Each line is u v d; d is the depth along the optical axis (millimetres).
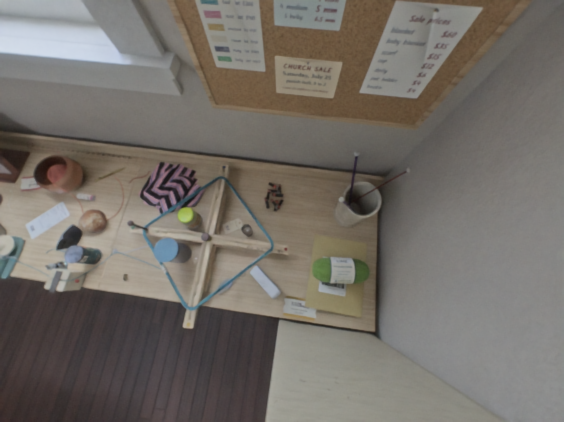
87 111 851
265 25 457
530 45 414
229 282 852
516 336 374
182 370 1600
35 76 682
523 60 423
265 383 1571
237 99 666
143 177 1058
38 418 1533
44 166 995
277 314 885
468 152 533
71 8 560
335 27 440
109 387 1578
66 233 932
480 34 420
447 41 437
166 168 1052
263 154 974
